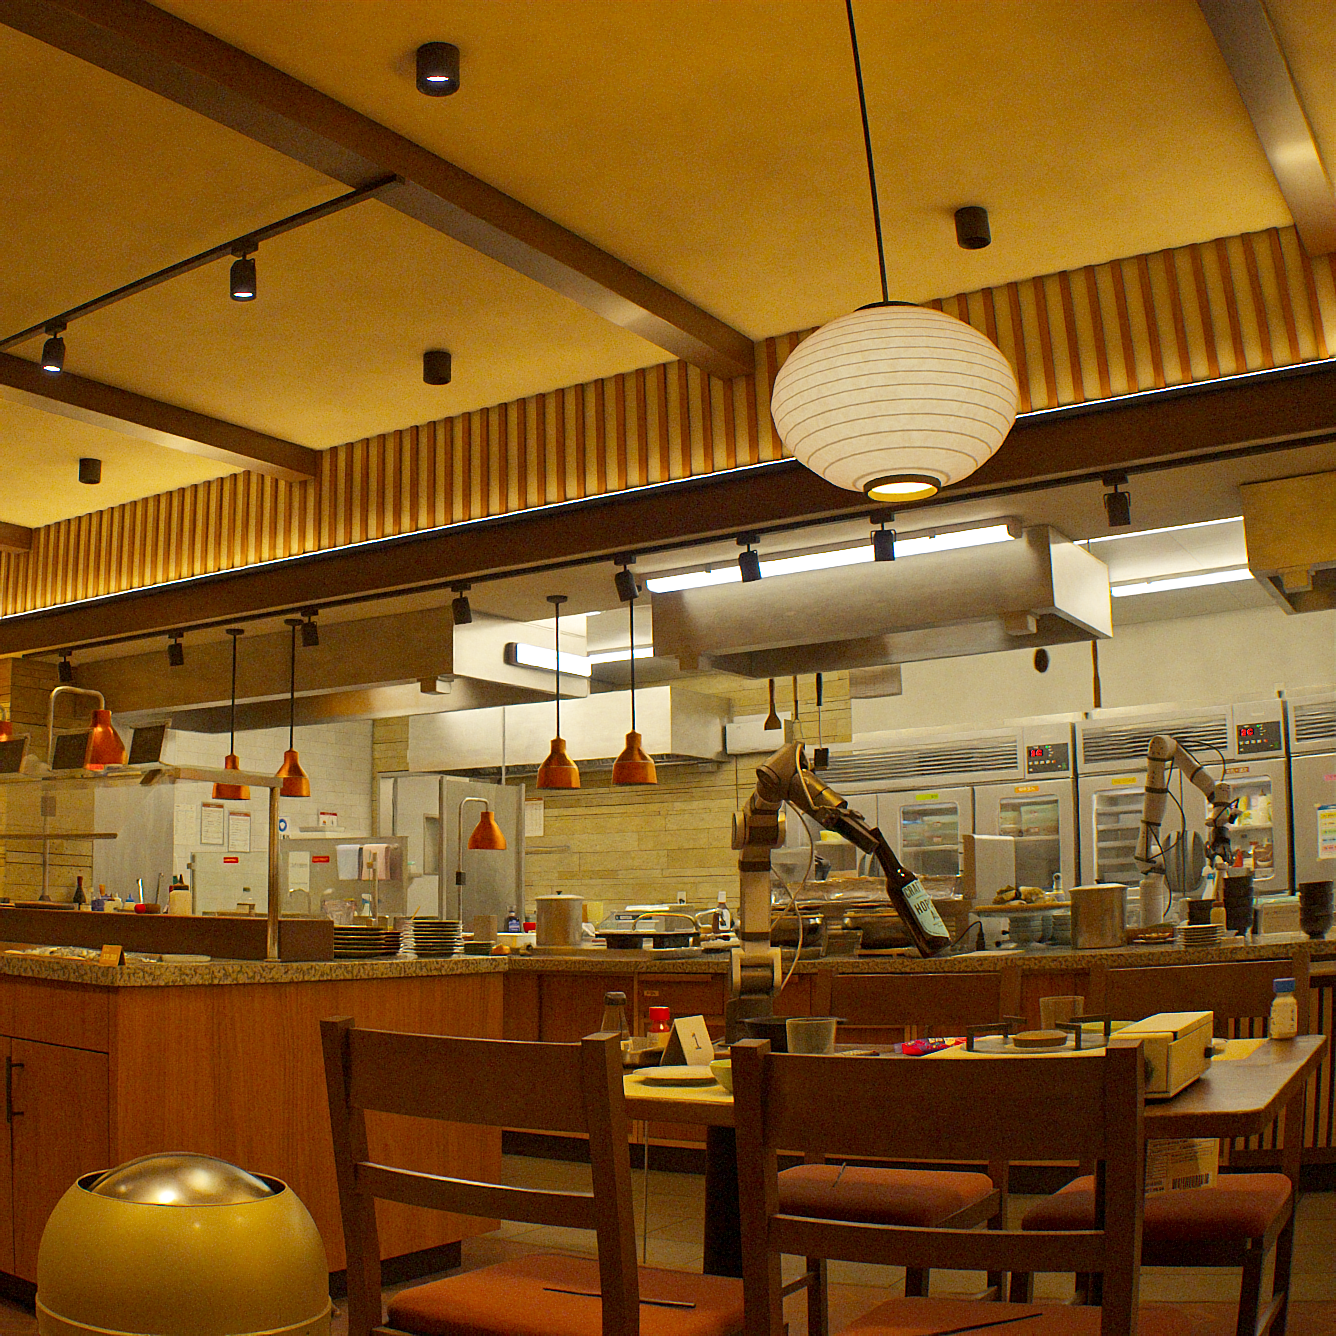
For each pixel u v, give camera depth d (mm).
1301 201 3513
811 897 5614
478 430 5905
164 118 3629
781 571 5596
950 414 2145
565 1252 3899
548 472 5648
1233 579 7206
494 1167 3801
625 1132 1647
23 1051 3153
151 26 3104
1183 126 3431
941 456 2198
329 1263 3303
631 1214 1640
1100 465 4249
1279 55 2835
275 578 6500
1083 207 3951
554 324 5016
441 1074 1777
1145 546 6793
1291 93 2985
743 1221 1512
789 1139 1479
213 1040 3141
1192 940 4054
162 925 3733
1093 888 4592
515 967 5617
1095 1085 1288
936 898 5193
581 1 3112
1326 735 7853
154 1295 1487
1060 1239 1286
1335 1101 3640
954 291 4613
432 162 3822
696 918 5822
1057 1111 1301
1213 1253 1981
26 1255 3061
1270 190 3711
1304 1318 2516
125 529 7284
